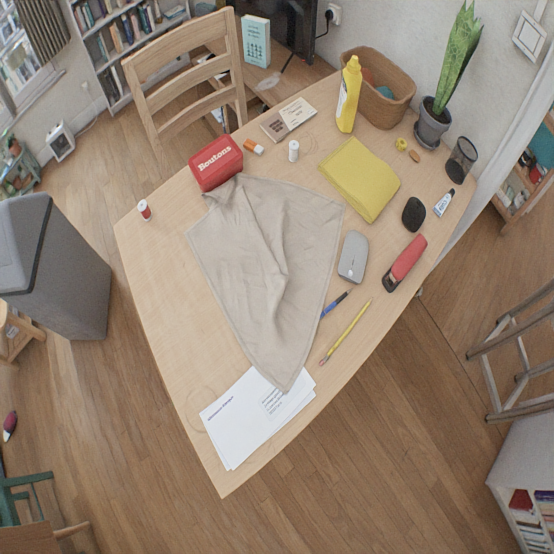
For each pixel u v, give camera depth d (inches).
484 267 52.02
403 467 37.23
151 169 67.33
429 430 39.34
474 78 20.86
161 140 33.70
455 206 24.83
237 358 19.85
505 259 52.36
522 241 54.17
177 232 24.56
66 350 47.39
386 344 47.18
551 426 22.17
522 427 31.05
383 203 24.40
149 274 22.89
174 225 24.89
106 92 78.82
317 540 33.25
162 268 23.10
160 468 38.92
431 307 49.35
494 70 18.00
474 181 26.32
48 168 72.92
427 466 36.47
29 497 30.61
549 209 58.71
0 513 16.00
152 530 33.48
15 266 25.31
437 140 27.23
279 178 26.64
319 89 32.69
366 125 29.76
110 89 73.45
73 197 65.70
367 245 22.52
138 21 71.04
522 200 46.21
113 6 61.25
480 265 52.31
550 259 50.77
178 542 32.95
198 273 22.81
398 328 48.24
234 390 18.77
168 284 22.47
